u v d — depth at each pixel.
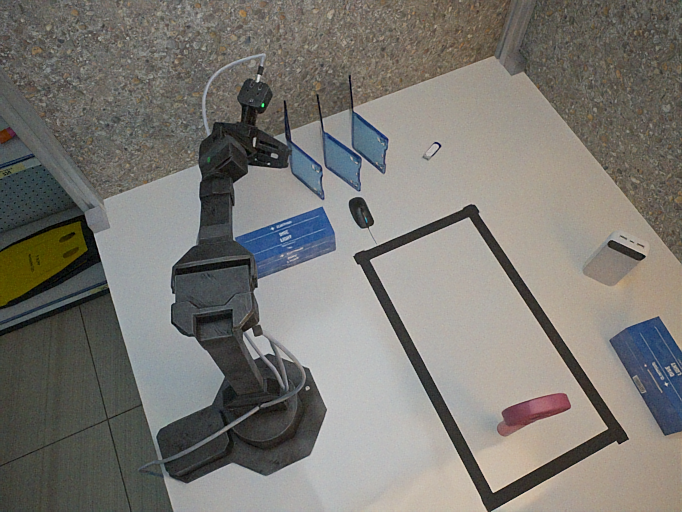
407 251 1.153
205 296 0.639
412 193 1.217
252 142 0.949
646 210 1.162
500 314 1.087
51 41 0.867
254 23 1.003
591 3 1.082
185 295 0.641
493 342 1.062
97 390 1.803
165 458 0.926
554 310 1.088
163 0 0.890
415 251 1.153
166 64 0.996
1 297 1.799
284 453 0.969
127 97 1.020
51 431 1.747
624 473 0.952
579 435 0.982
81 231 1.838
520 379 1.029
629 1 0.997
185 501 0.945
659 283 1.110
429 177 1.235
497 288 1.112
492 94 1.340
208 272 0.655
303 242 1.082
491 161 1.251
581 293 1.104
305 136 1.293
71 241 1.829
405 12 1.141
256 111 0.922
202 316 0.626
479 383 1.027
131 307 1.108
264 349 1.064
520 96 1.336
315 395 1.013
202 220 0.734
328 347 1.063
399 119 1.311
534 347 1.056
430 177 1.235
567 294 1.103
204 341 0.631
